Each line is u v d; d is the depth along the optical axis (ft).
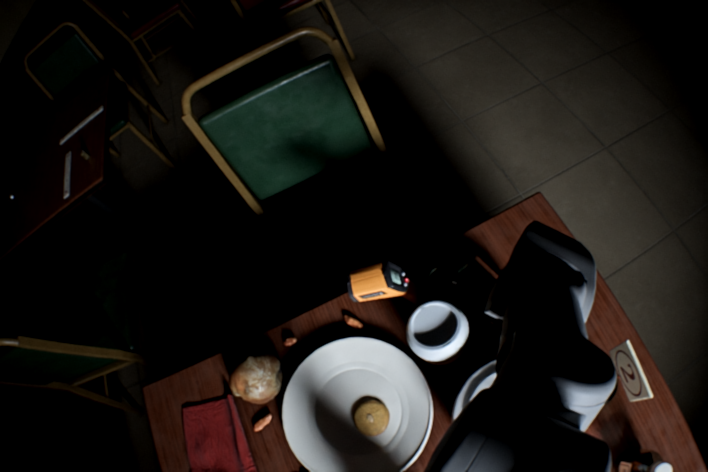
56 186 4.045
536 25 6.217
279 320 5.173
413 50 6.711
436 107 5.983
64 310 4.396
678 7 5.535
